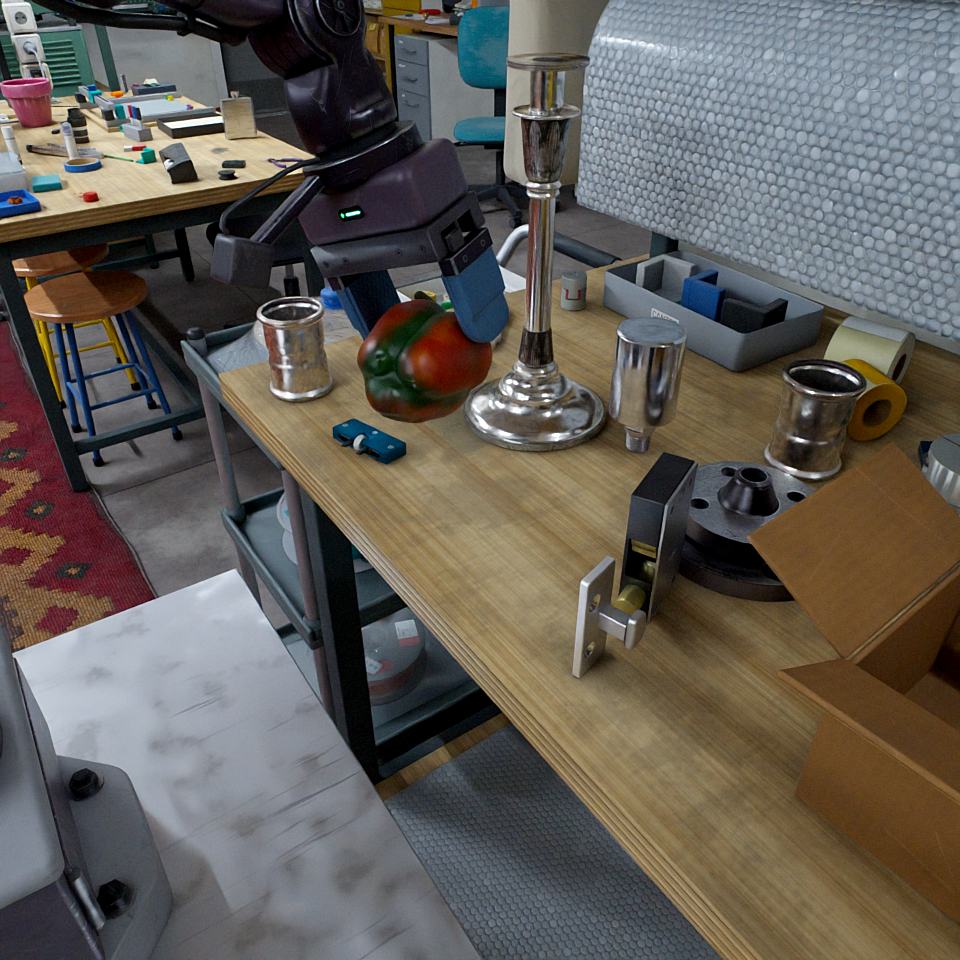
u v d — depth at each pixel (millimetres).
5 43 2947
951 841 374
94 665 749
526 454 729
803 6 654
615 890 1090
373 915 560
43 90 2522
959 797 285
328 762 661
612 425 769
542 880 1102
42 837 423
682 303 941
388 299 543
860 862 415
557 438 732
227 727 691
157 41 5661
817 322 883
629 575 543
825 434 666
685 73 727
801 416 664
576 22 905
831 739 410
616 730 483
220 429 1265
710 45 705
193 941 547
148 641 773
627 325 678
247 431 1040
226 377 856
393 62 5416
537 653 534
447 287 471
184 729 689
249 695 719
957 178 573
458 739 1290
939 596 438
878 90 598
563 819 1171
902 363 791
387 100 444
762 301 949
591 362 876
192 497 2205
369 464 718
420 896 571
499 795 1208
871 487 455
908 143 590
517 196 4202
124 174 2098
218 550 2021
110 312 2122
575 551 618
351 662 1066
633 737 479
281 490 1414
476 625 555
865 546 431
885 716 331
